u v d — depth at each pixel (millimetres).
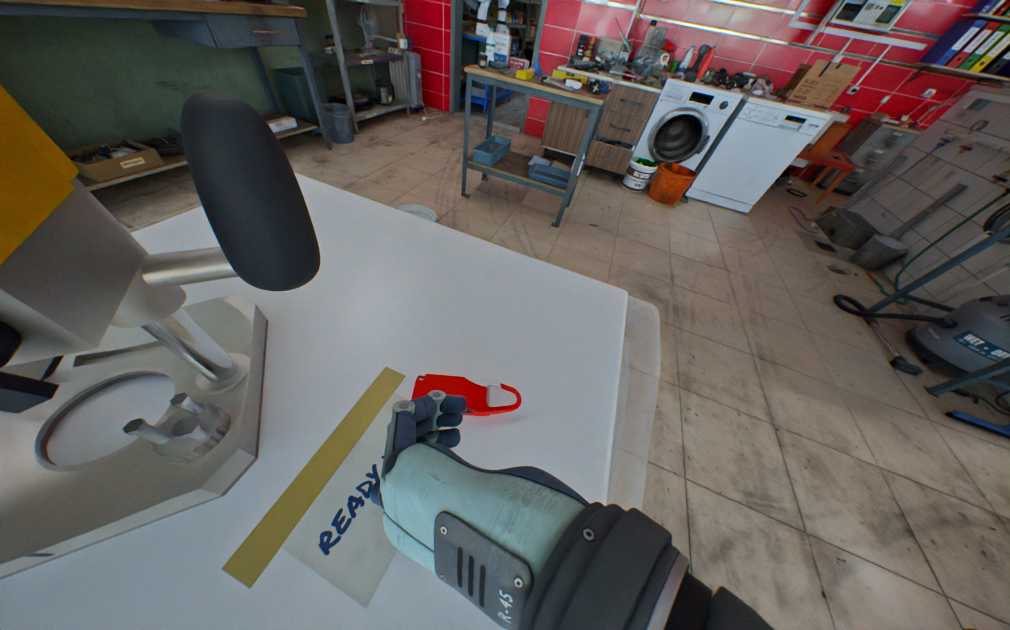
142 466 166
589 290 351
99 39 1569
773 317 1732
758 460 1108
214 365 186
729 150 2513
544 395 247
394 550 166
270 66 2335
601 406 247
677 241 2219
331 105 2570
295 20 1897
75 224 100
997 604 894
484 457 207
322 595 151
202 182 114
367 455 197
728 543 908
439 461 119
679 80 2353
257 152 114
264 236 131
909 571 923
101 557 149
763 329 1643
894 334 1780
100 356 211
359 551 164
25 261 82
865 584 884
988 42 2668
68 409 191
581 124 2697
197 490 155
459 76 3585
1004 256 1714
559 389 253
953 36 2774
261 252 135
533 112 3412
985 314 1421
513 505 101
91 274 101
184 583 147
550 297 333
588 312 325
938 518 1050
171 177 1878
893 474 1144
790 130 2300
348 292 296
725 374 1378
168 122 1924
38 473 162
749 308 1761
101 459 171
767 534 940
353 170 2293
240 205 120
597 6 2655
